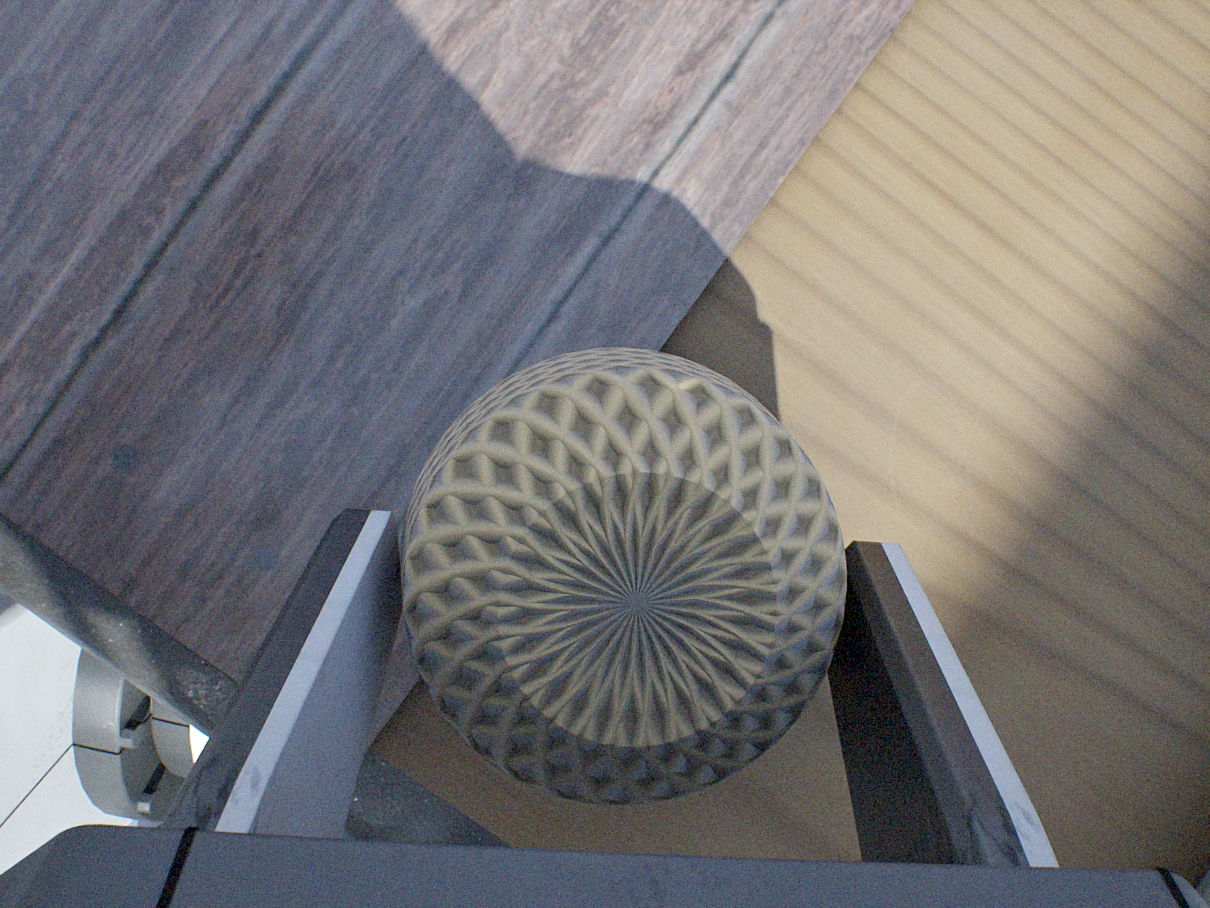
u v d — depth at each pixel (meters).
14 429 0.158
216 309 0.158
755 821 0.169
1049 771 0.171
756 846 0.169
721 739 0.109
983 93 0.165
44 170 0.156
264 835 0.063
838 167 0.165
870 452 0.167
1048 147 0.166
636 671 0.108
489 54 0.159
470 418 0.117
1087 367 0.168
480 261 0.160
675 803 0.168
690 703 0.107
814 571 0.111
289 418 0.160
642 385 0.108
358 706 0.110
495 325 0.160
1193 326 0.169
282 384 0.159
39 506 0.158
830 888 0.063
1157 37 0.166
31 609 0.165
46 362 0.157
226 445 0.159
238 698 0.088
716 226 0.161
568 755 0.107
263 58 0.157
